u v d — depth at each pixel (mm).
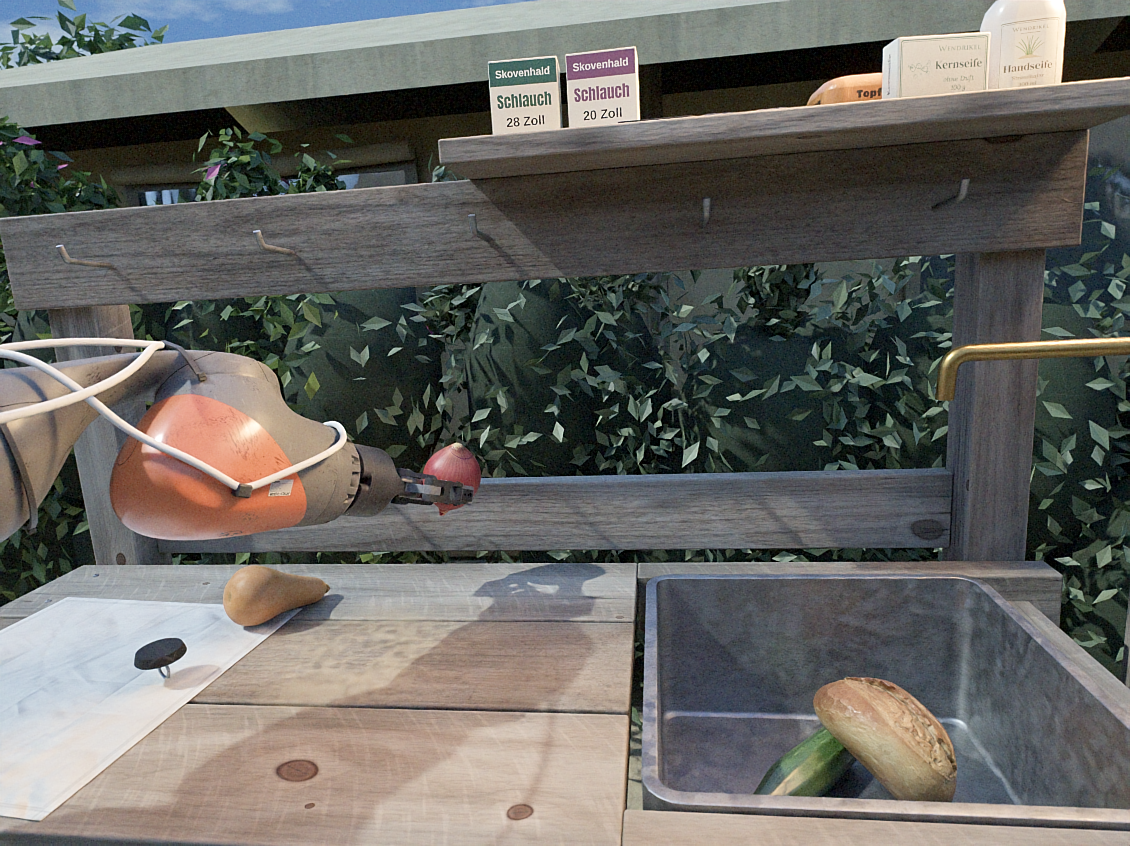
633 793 1704
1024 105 644
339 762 564
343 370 1726
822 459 1685
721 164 792
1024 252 795
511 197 829
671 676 887
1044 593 821
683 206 806
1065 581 1661
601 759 549
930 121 657
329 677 691
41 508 2049
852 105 663
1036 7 708
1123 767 551
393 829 491
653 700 615
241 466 565
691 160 791
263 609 781
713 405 1699
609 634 742
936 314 1708
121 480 541
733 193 796
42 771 573
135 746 601
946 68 672
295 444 616
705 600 862
